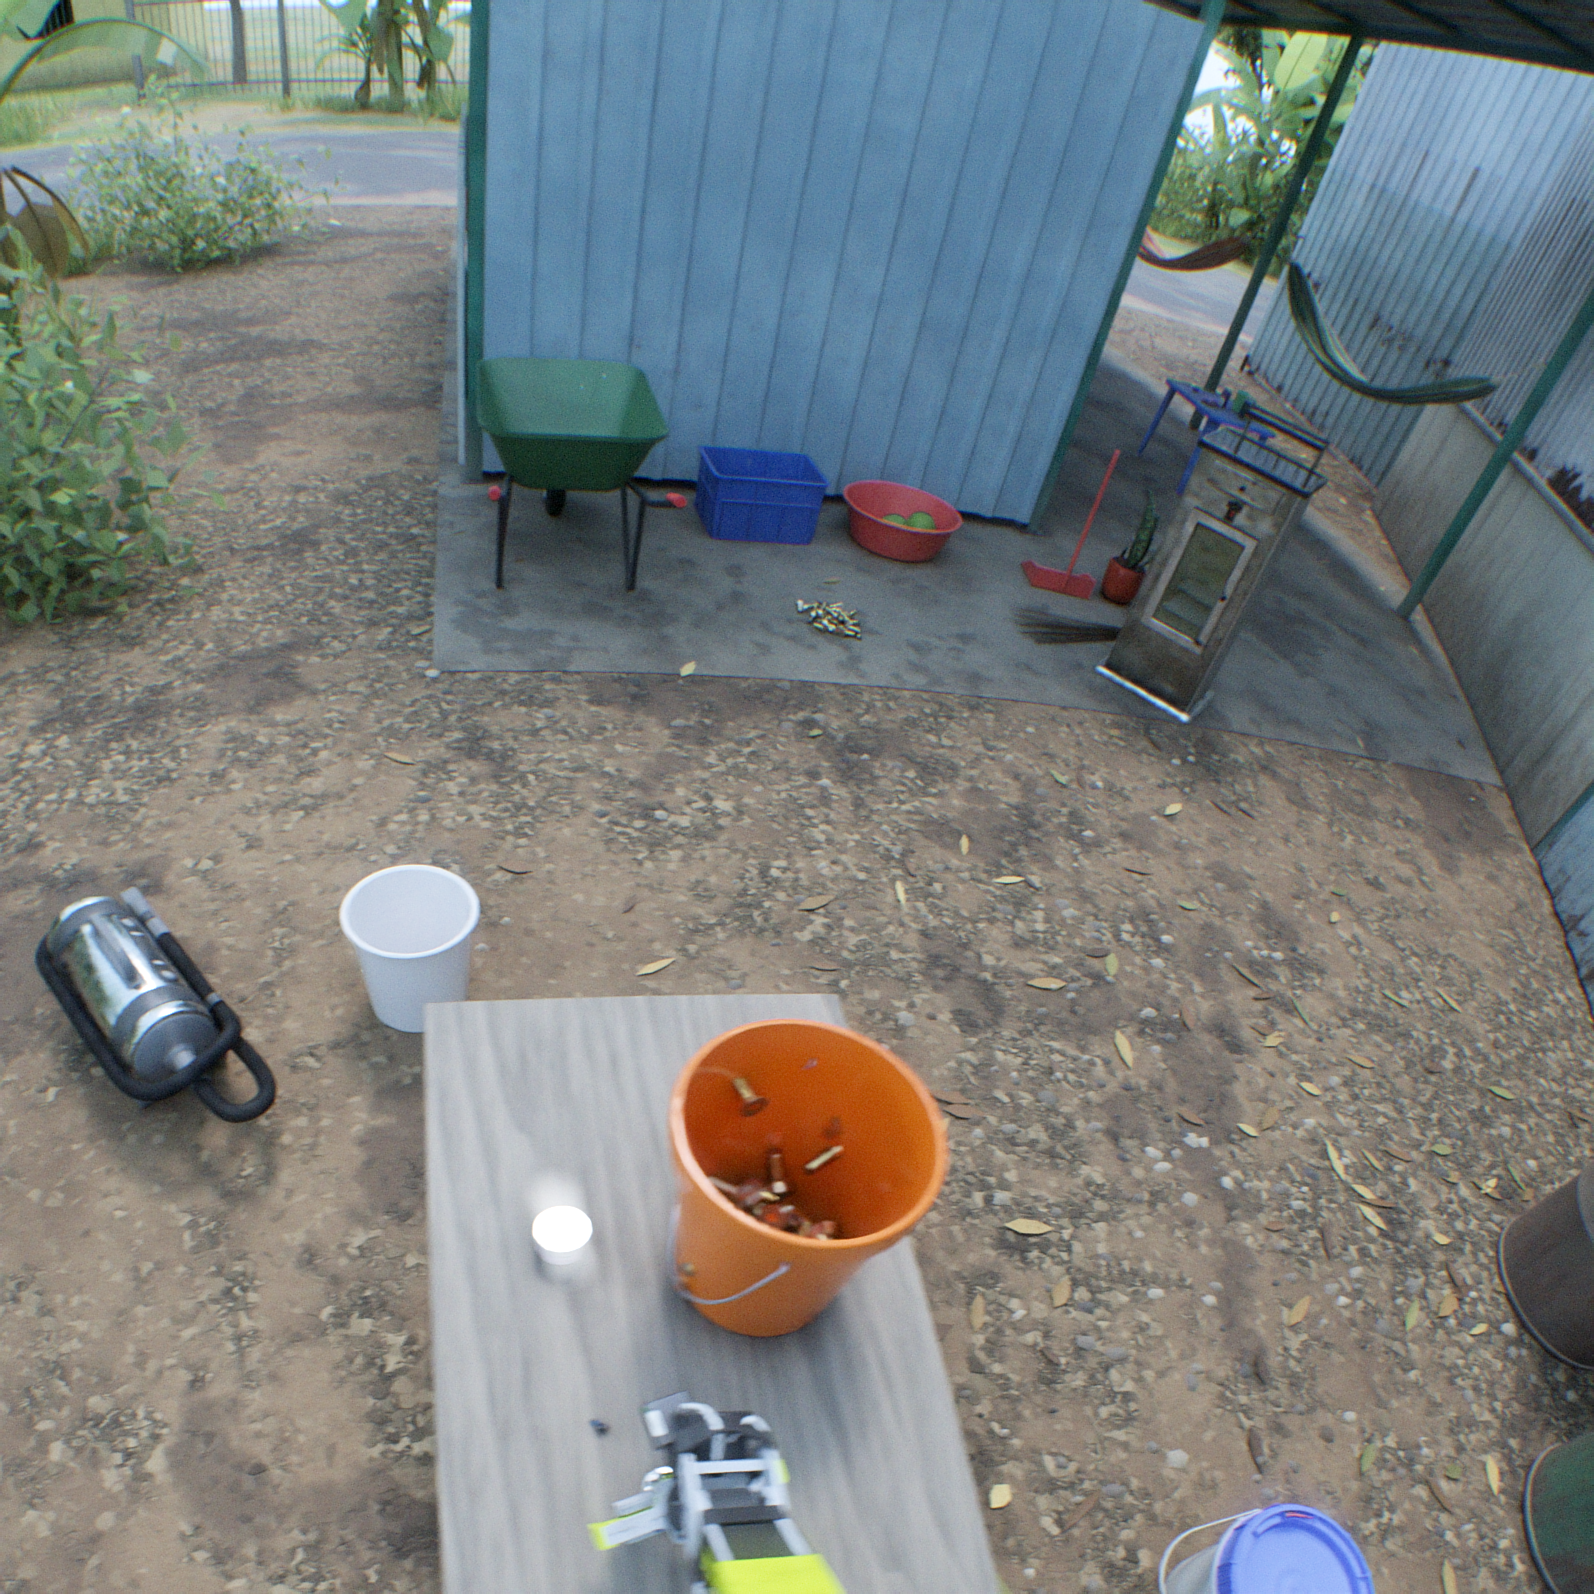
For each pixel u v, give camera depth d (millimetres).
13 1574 1528
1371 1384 2029
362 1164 1992
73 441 3055
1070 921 2627
